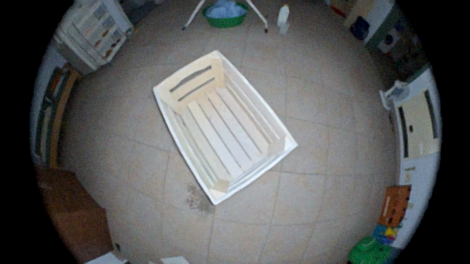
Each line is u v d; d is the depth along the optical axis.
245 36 0.864
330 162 0.616
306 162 0.622
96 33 0.531
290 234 0.519
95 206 0.429
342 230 0.483
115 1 0.447
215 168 0.605
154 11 1.188
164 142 0.658
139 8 1.437
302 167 0.616
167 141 0.659
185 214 0.559
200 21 0.953
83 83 0.888
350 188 0.564
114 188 0.574
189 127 0.657
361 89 0.755
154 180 0.603
